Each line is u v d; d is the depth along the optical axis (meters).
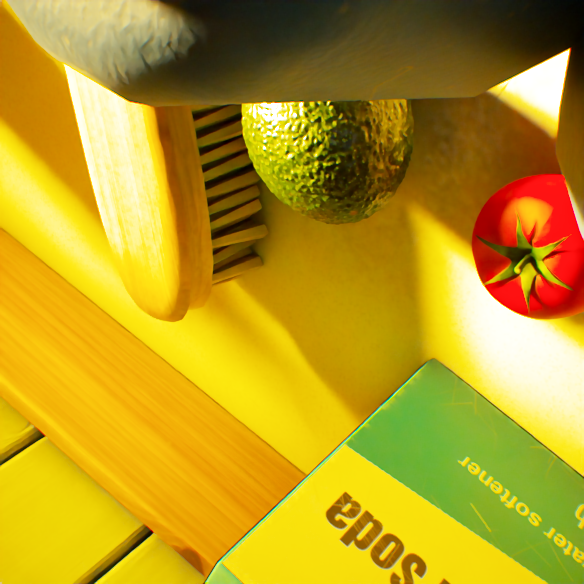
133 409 0.545
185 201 0.428
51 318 0.580
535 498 0.410
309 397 0.519
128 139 0.422
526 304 0.355
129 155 0.426
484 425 0.432
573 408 0.419
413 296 0.446
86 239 0.580
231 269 0.480
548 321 0.408
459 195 0.408
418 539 0.372
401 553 0.364
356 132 0.344
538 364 0.420
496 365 0.434
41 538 0.487
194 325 0.553
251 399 0.550
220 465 0.534
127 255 0.458
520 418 0.439
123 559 0.494
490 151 0.390
